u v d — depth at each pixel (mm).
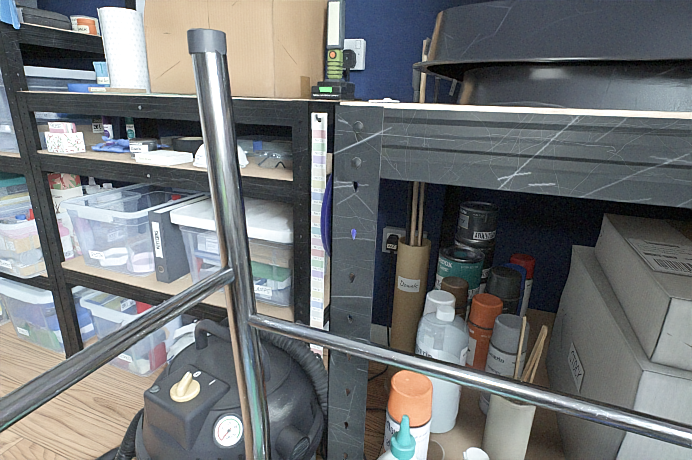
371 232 305
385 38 1184
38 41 1121
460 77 575
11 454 1018
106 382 1281
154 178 989
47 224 1196
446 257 919
